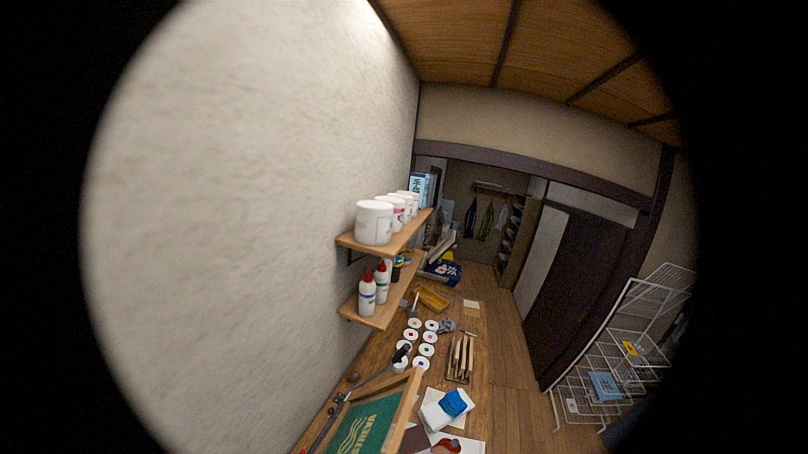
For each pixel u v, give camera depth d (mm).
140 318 127
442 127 1083
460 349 1030
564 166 850
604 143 712
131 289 119
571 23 261
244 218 286
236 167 249
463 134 1051
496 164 1010
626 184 706
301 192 408
